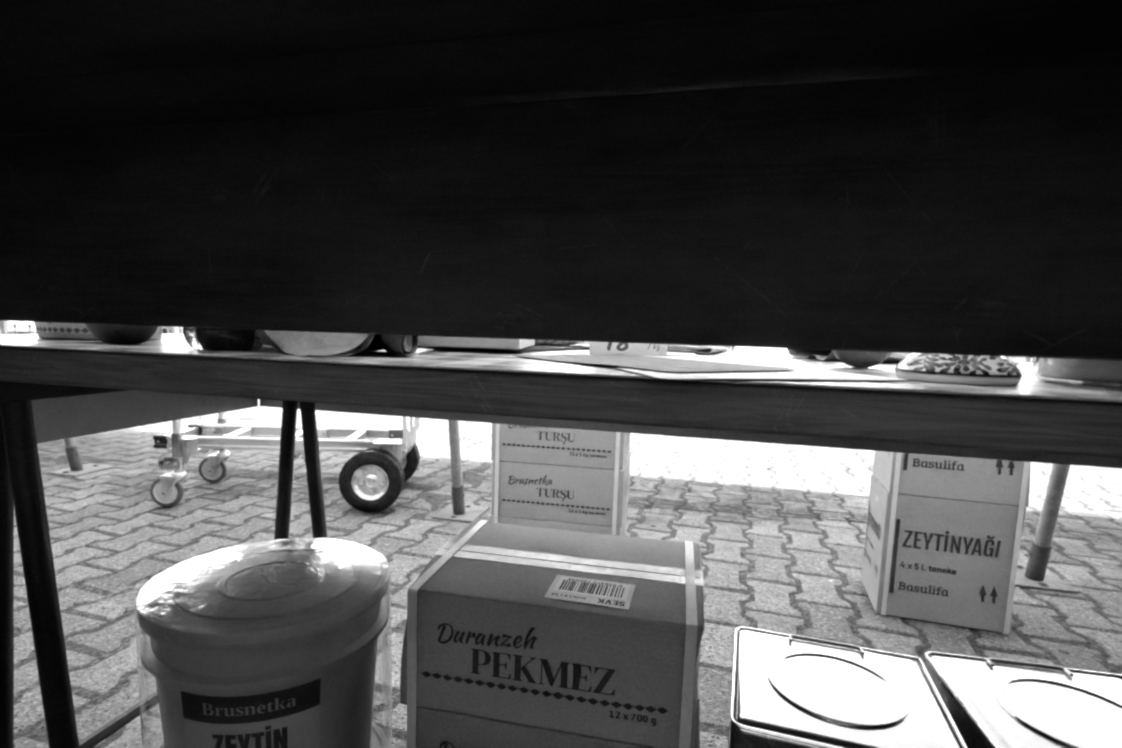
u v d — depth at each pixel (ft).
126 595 5.489
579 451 5.984
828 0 0.775
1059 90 0.924
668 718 2.218
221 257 1.334
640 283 1.112
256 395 1.498
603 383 1.274
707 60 0.956
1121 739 2.147
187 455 8.100
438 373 1.368
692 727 2.202
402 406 1.400
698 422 1.233
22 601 5.331
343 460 11.071
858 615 5.550
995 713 2.280
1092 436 1.065
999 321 0.975
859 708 2.281
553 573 2.576
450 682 2.390
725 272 1.073
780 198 1.038
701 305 1.089
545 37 0.896
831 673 2.511
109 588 5.623
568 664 2.269
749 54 0.931
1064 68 0.920
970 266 0.977
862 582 6.237
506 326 1.185
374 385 1.411
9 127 1.415
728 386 1.213
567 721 2.298
